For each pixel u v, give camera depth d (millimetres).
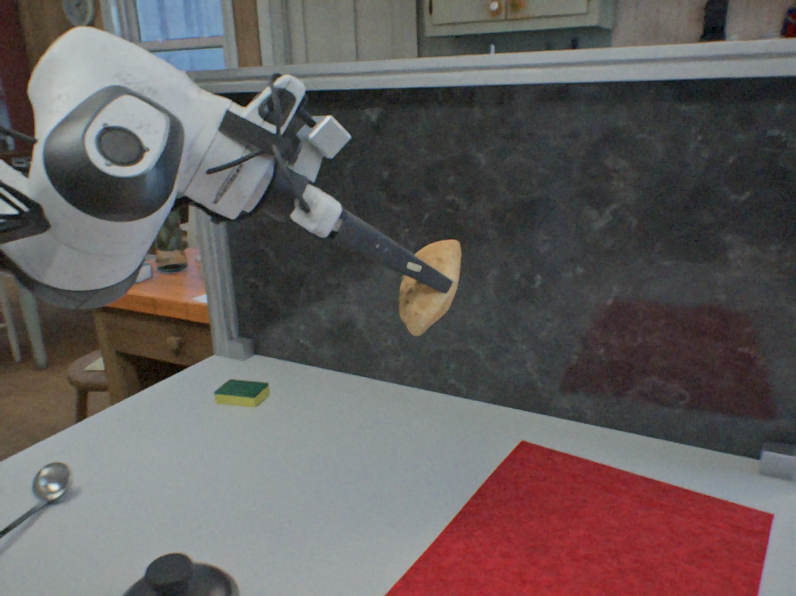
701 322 927
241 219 570
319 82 1066
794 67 757
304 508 872
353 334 1234
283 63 3815
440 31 2951
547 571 741
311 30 3754
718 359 930
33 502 906
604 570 739
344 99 1098
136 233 476
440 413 1108
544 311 1036
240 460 990
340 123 1115
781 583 717
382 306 1184
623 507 845
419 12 3296
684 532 796
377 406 1139
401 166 1083
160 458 1003
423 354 1171
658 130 881
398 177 1092
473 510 850
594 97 908
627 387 1007
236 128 523
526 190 993
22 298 3018
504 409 1114
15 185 535
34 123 4773
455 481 919
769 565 744
